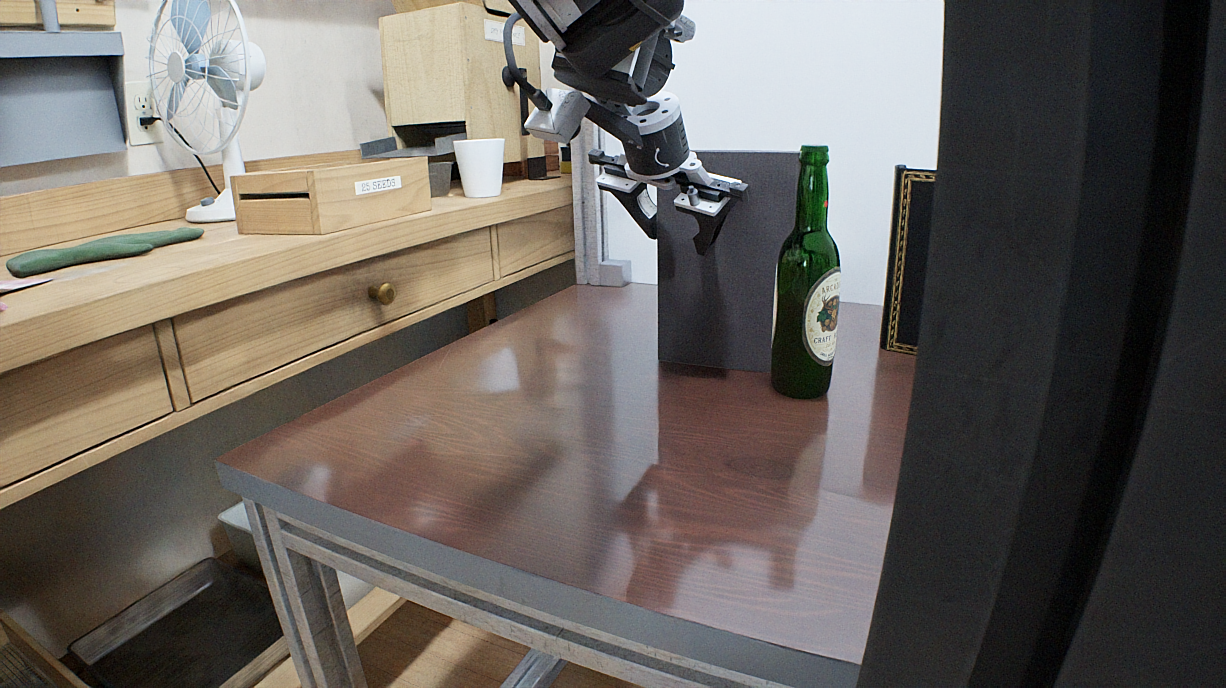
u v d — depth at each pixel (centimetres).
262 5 122.3
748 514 41.1
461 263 103.7
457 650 128.6
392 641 130.8
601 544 38.7
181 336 61.7
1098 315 5.1
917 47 74.6
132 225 101.7
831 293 54.0
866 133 80.8
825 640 30.2
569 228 135.5
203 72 92.4
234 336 67.6
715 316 64.6
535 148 145.0
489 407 58.4
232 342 67.4
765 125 86.3
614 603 34.1
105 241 73.9
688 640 32.6
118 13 95.6
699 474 46.2
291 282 74.0
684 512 41.7
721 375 64.1
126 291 53.4
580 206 98.2
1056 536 5.8
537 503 43.2
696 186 55.3
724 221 58.9
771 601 33.2
